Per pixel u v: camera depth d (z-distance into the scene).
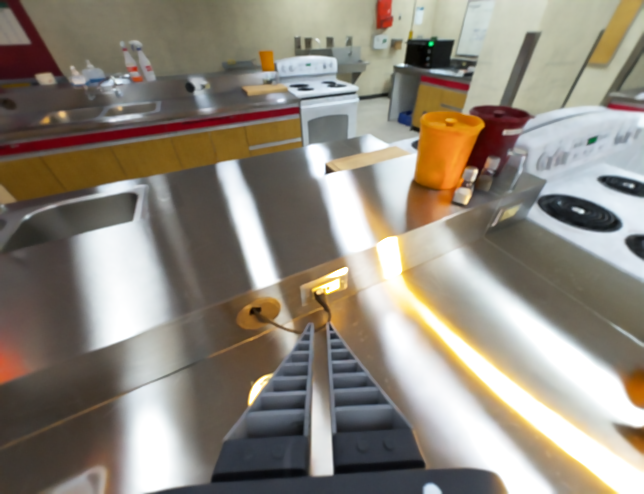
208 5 4.121
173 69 4.368
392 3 5.343
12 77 3.635
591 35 2.772
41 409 0.403
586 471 0.380
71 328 0.413
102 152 1.976
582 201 0.933
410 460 0.095
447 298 0.623
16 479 0.381
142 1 3.782
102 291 0.470
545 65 2.710
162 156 2.174
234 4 4.253
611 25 3.555
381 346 0.532
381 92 6.390
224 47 4.510
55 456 0.401
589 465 0.385
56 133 1.813
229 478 0.093
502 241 0.783
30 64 3.642
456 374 0.487
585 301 0.611
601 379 0.478
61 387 0.396
